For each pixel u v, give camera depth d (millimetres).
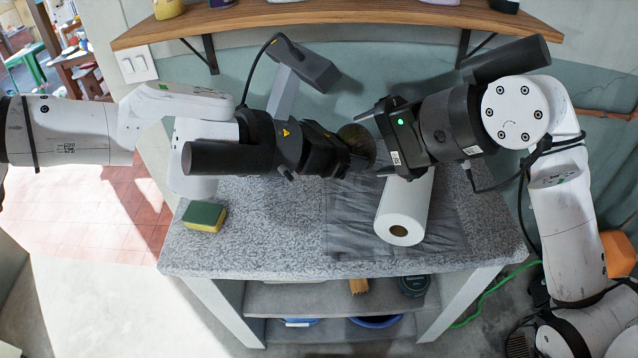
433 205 721
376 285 1001
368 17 455
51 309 1269
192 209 690
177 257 631
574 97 780
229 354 1207
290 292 991
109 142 238
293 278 628
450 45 696
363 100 822
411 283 954
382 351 1213
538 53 223
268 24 461
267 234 676
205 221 664
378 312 934
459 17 447
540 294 1216
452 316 968
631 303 199
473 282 759
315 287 1003
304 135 402
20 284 1353
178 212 725
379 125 402
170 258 628
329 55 724
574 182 226
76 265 1496
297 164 389
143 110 246
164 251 641
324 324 1261
